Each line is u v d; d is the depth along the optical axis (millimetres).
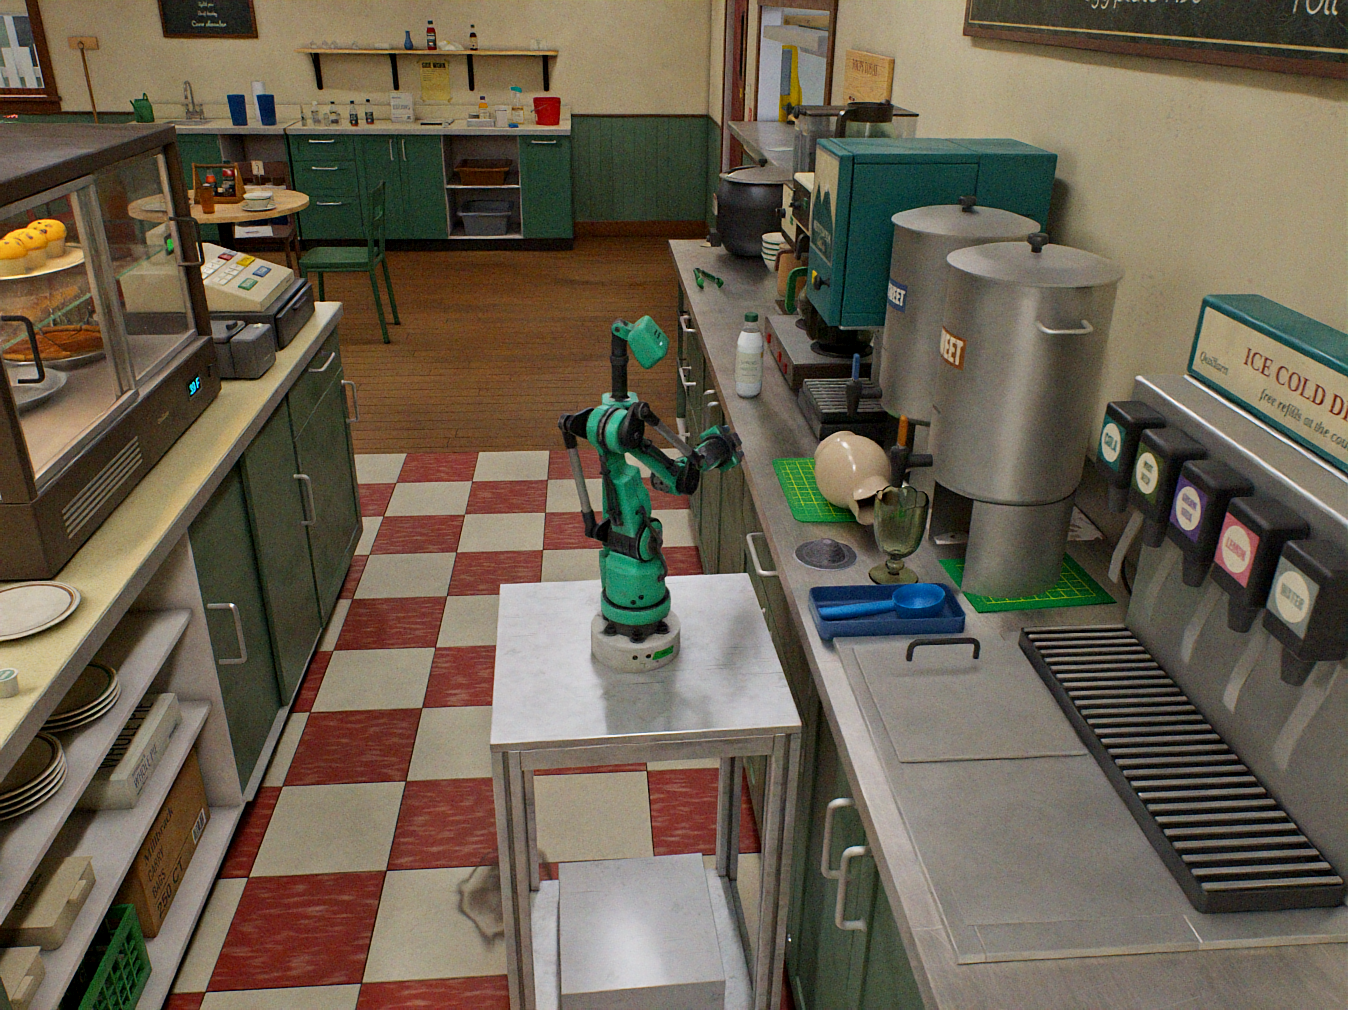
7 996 1419
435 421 4938
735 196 3887
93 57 7858
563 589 1891
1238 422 1286
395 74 8060
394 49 7887
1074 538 1958
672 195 8609
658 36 8097
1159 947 1110
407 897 2351
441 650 3230
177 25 7799
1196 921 1137
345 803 2620
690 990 1864
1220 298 1384
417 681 3084
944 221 1872
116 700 1889
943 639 1551
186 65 7929
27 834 1610
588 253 8131
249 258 3086
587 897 2028
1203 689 1415
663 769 2749
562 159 7870
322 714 2939
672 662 1690
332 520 3278
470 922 2290
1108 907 1152
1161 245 1821
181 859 2217
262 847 2483
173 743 2165
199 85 7994
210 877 2227
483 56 8061
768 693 1618
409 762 2763
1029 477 1666
